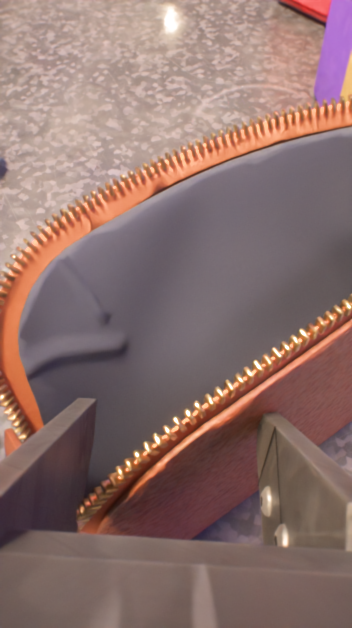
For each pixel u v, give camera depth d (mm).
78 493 120
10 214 285
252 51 355
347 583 51
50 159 306
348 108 168
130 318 176
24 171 301
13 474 71
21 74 348
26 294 153
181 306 188
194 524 182
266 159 173
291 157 174
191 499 154
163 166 161
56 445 92
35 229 279
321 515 80
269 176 176
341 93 284
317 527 81
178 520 164
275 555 65
